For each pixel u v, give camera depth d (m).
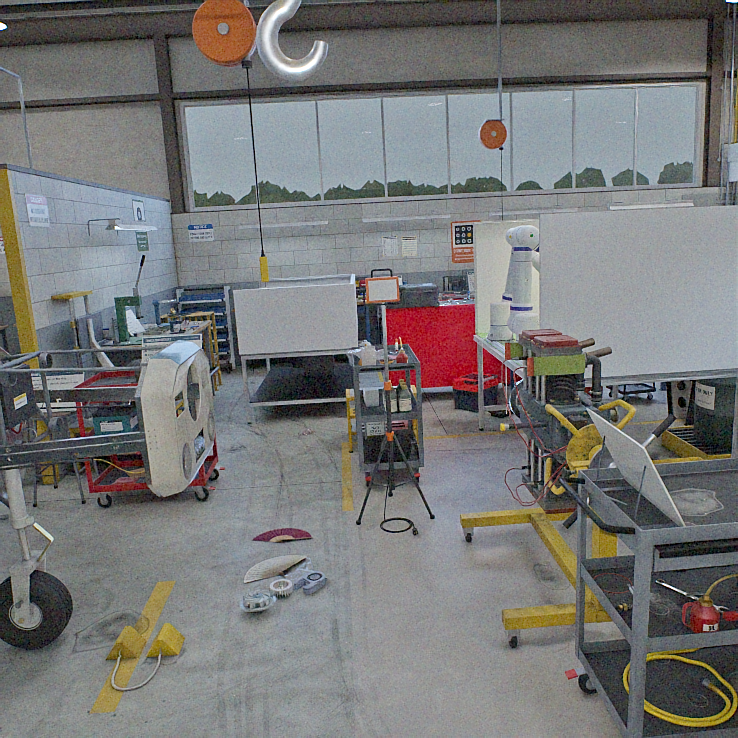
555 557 3.269
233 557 3.699
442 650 2.773
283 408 6.931
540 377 3.305
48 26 8.474
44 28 8.476
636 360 3.803
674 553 1.833
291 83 8.874
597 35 8.971
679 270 3.706
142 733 2.376
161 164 8.991
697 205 9.370
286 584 3.319
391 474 4.125
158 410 2.373
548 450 2.887
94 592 3.389
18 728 2.424
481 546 3.674
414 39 8.848
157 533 4.060
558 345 3.029
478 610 3.053
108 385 4.285
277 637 2.927
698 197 9.347
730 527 1.860
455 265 9.364
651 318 3.755
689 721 2.089
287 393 6.617
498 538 3.757
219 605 3.212
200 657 2.809
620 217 3.627
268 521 4.154
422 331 6.684
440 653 2.754
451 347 6.735
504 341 5.186
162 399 2.377
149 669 2.743
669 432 5.029
